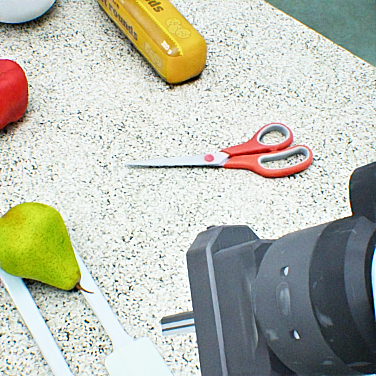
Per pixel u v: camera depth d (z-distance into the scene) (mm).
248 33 1006
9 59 866
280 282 413
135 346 709
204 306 487
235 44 991
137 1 939
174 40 897
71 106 909
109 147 871
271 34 1007
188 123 900
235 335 467
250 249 458
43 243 709
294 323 404
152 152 869
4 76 839
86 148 869
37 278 727
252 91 938
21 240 702
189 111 912
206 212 820
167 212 817
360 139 896
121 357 702
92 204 820
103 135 882
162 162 851
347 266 379
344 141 893
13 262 708
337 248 389
